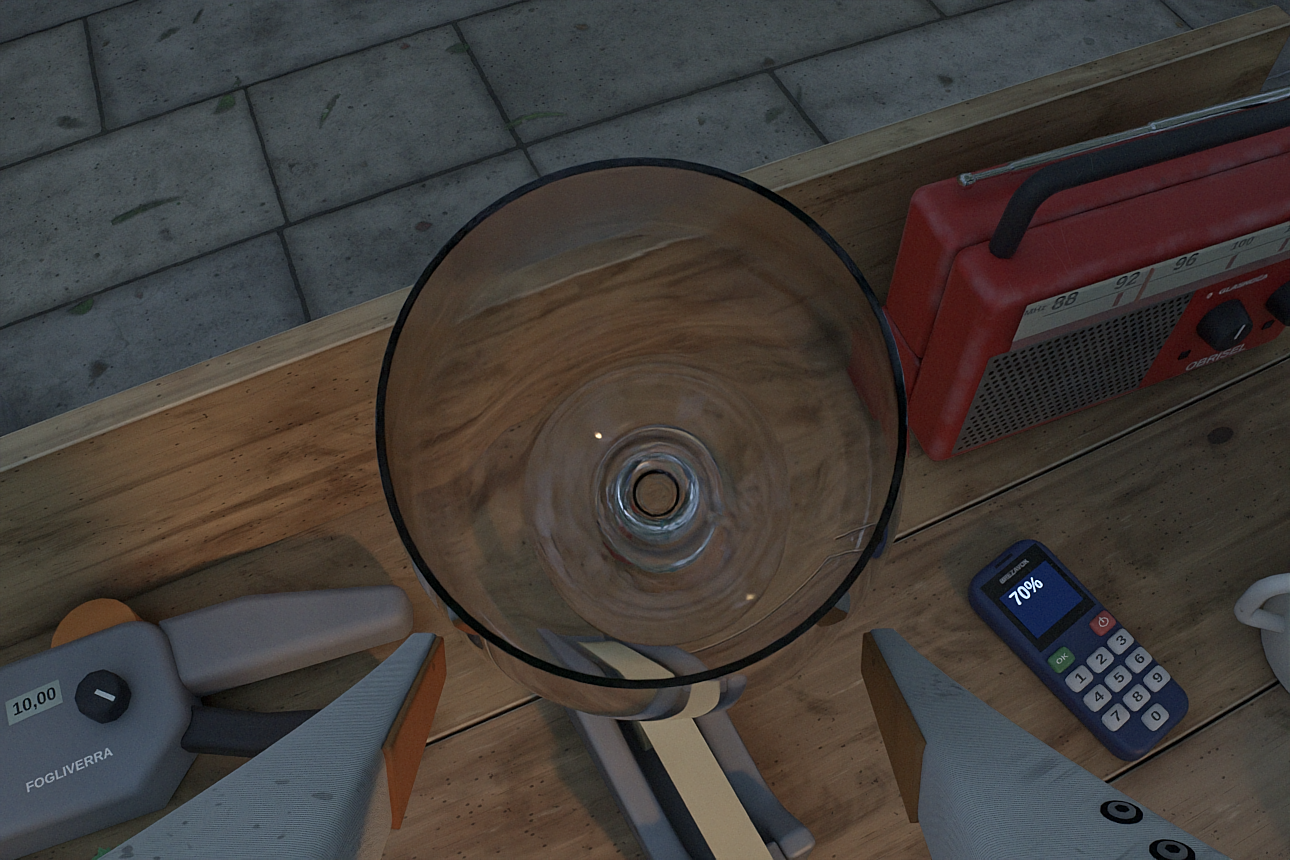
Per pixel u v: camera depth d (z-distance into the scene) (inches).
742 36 82.13
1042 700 19.53
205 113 78.10
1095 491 21.90
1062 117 21.51
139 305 68.13
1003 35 82.46
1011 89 21.00
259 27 83.61
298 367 17.65
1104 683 19.10
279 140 76.31
